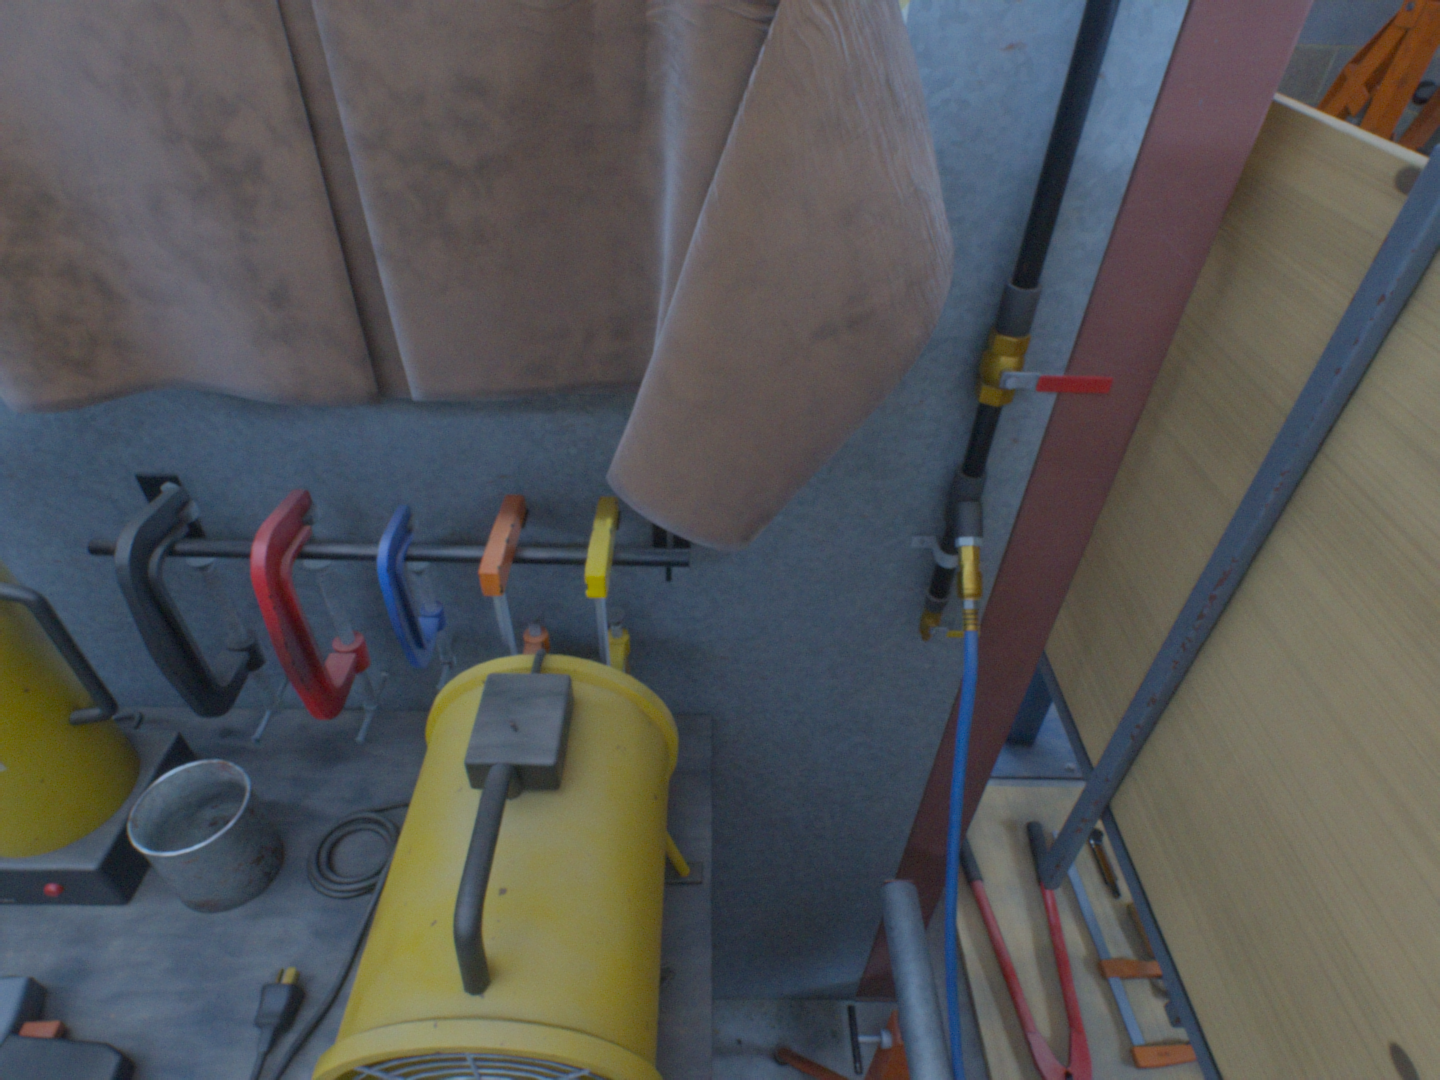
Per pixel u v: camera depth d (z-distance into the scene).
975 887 1.594
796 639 0.980
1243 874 0.740
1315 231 0.669
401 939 0.575
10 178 0.503
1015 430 0.795
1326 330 0.655
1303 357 0.679
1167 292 0.712
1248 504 0.713
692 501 0.537
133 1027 0.768
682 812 0.957
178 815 0.865
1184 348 0.847
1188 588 0.831
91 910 0.849
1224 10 0.580
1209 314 0.806
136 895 0.862
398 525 0.754
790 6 0.411
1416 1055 0.561
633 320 0.581
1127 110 0.616
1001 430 0.795
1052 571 0.920
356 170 0.495
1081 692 1.056
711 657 0.999
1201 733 0.805
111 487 0.831
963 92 0.607
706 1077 0.752
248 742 1.011
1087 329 0.734
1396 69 2.872
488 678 0.679
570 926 0.580
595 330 0.582
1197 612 0.783
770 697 1.048
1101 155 0.636
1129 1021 1.428
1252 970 0.726
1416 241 0.552
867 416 0.533
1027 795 1.782
